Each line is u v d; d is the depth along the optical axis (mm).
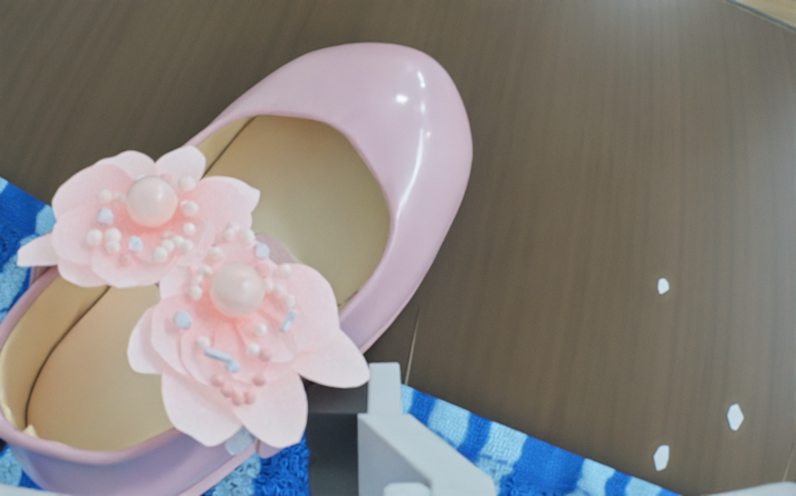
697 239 158
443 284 149
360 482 99
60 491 92
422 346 144
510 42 175
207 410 85
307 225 142
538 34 177
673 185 163
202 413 85
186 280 94
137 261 91
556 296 150
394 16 176
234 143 150
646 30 182
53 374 115
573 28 179
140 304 127
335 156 150
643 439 139
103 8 172
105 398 115
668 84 175
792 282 156
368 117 131
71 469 87
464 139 143
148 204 92
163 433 92
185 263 94
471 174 159
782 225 162
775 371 146
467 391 141
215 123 133
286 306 97
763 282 155
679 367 145
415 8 177
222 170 146
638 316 149
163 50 167
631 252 155
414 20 176
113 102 161
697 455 138
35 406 112
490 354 144
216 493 125
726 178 165
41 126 157
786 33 190
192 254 94
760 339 149
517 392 141
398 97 135
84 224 93
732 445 139
